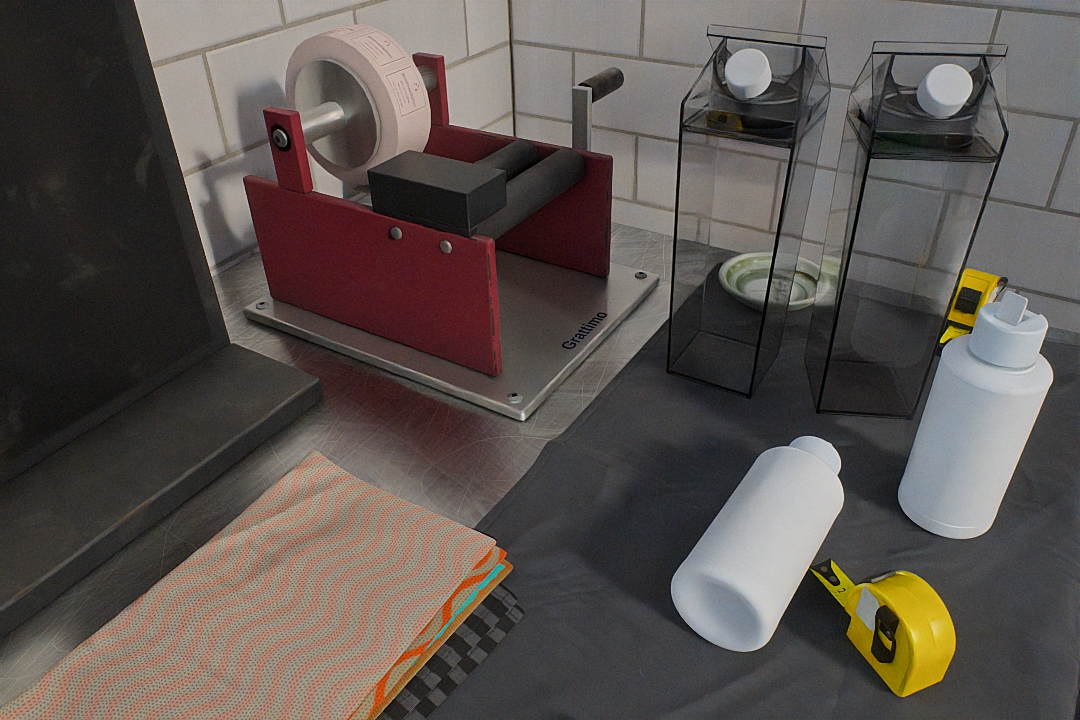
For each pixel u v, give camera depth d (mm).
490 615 447
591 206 716
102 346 553
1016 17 806
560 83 1122
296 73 665
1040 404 436
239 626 434
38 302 505
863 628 418
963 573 470
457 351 632
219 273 797
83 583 479
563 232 747
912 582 403
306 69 648
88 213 517
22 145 470
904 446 562
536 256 779
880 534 495
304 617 438
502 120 1169
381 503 511
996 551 483
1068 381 618
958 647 429
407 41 951
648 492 527
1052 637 429
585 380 637
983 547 486
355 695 398
